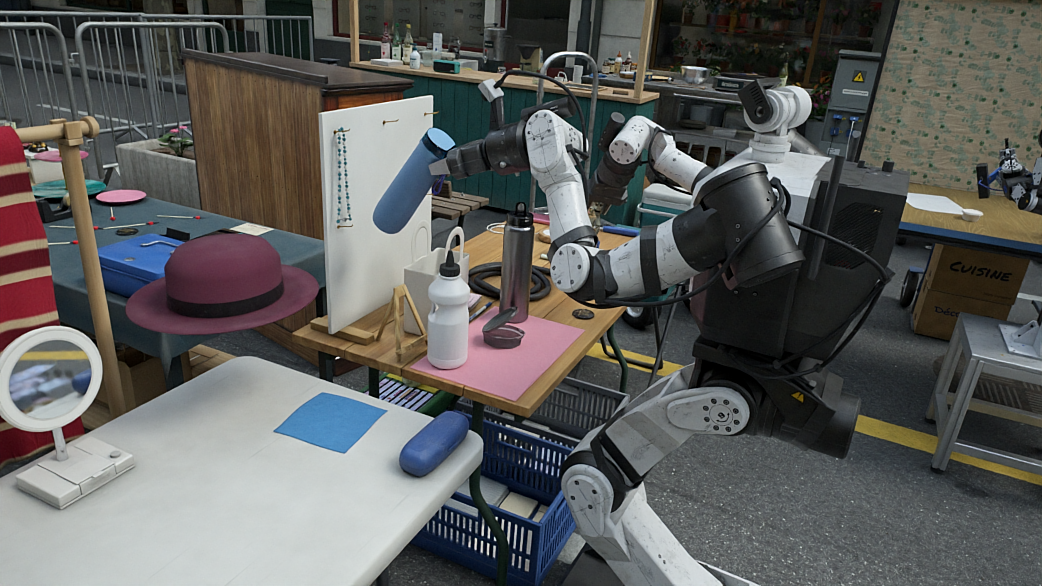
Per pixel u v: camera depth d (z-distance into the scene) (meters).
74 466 1.077
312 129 2.481
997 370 2.294
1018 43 2.900
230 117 2.804
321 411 1.306
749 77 5.404
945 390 2.727
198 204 4.088
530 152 1.186
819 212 1.029
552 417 2.548
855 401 1.180
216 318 1.173
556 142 1.161
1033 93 2.933
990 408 2.681
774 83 1.098
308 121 2.483
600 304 1.080
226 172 2.937
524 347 1.594
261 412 1.291
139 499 1.058
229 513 1.044
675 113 6.141
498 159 1.251
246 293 1.186
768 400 1.211
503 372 1.482
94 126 1.141
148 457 1.150
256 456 1.172
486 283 1.847
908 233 2.605
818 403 1.146
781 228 0.916
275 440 1.216
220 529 1.013
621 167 1.665
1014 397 3.045
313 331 1.603
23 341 0.992
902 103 3.141
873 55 5.828
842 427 1.162
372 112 1.509
